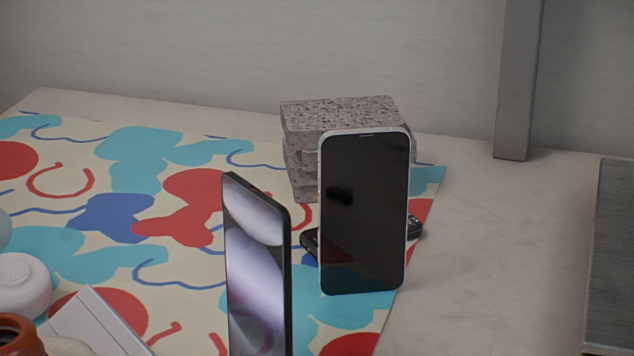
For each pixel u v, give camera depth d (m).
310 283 0.875
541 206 0.997
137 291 0.864
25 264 0.831
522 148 1.072
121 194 1.012
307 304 0.848
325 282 0.849
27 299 0.811
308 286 0.871
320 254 0.836
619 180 0.946
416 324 0.826
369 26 1.123
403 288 0.872
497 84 1.112
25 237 0.940
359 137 0.794
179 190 1.020
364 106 1.002
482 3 1.078
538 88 1.102
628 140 1.100
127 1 1.191
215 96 1.215
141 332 0.813
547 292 0.867
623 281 0.798
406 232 0.840
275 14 1.148
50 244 0.929
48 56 1.254
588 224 0.967
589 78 1.082
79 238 0.939
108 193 1.014
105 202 0.998
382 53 1.133
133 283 0.874
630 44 1.054
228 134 1.137
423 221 0.968
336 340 0.805
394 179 0.815
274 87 1.188
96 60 1.238
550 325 0.826
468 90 1.125
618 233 0.862
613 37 1.056
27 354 0.501
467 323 0.828
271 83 1.187
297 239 0.938
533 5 1.003
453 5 1.087
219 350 0.793
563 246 0.932
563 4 1.055
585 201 1.006
